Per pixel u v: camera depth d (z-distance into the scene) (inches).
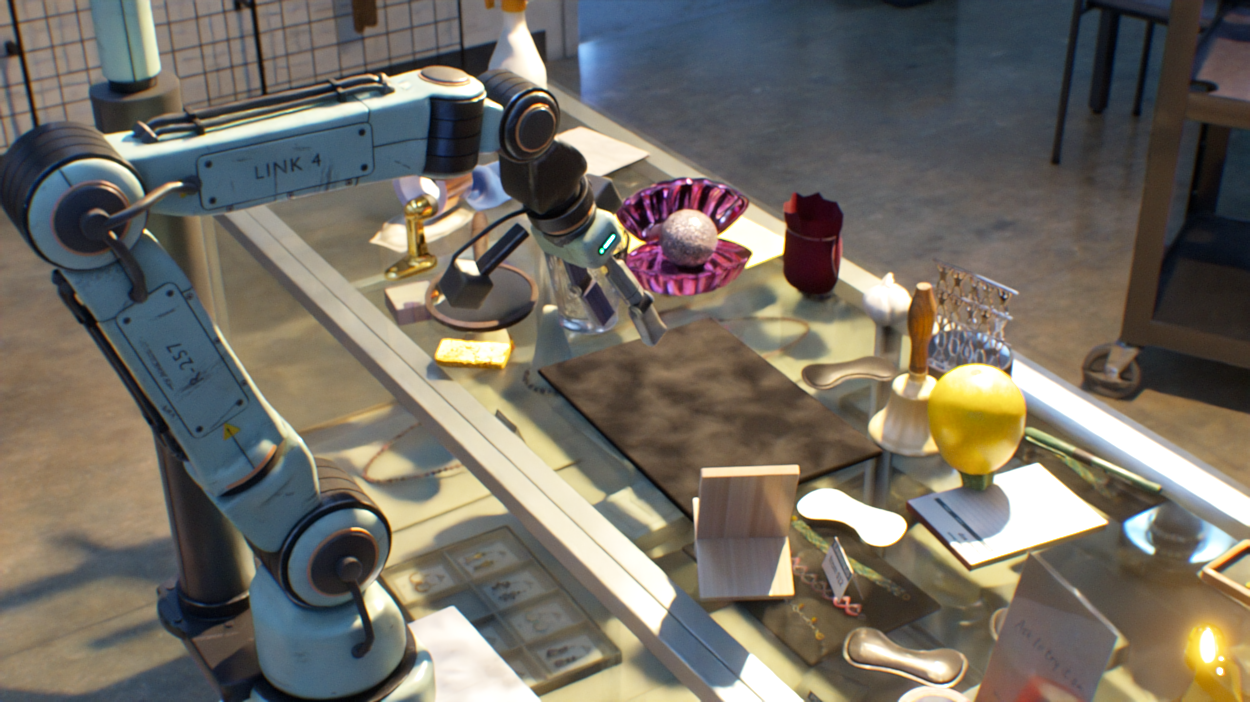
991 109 187.04
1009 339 142.92
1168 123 121.08
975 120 184.40
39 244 34.15
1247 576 54.68
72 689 106.78
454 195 78.27
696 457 60.99
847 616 66.91
